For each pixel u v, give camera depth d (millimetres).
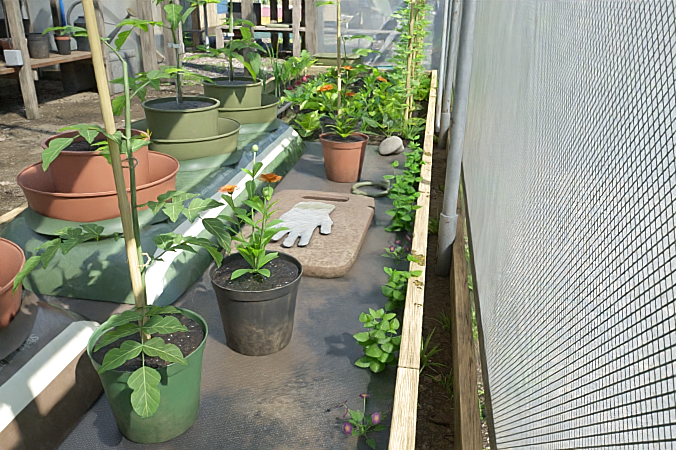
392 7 15981
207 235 1088
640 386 260
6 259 744
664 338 239
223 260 840
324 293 978
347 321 899
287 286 769
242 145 1481
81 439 657
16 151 2388
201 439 659
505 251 750
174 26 1140
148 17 3798
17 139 2570
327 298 961
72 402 679
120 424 647
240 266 826
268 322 782
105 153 598
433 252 1536
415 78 2437
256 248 793
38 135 2601
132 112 3151
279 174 1539
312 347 831
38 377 652
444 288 1354
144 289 622
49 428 639
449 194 1326
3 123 2835
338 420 692
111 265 936
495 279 825
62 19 3663
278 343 811
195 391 662
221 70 4742
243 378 763
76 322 744
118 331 560
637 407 281
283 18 6393
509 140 799
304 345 835
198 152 1274
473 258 1135
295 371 778
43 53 3154
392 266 1081
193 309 922
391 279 913
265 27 5358
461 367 920
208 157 1292
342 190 1482
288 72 2781
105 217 948
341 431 675
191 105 1341
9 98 3453
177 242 669
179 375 621
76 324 739
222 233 570
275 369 782
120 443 652
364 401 664
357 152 1504
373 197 1437
